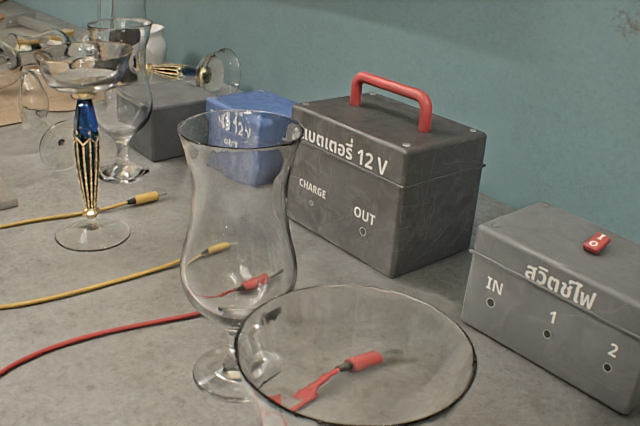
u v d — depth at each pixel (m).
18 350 0.518
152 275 0.646
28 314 0.566
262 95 0.887
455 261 0.711
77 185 0.828
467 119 0.907
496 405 0.500
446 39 0.903
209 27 1.355
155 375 0.510
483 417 0.487
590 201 0.784
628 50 0.700
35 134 0.995
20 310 0.570
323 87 1.123
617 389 0.485
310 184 0.734
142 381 0.502
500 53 0.840
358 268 0.686
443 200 0.674
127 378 0.503
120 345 0.540
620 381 0.482
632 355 0.470
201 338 0.560
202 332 0.568
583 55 0.748
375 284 0.659
